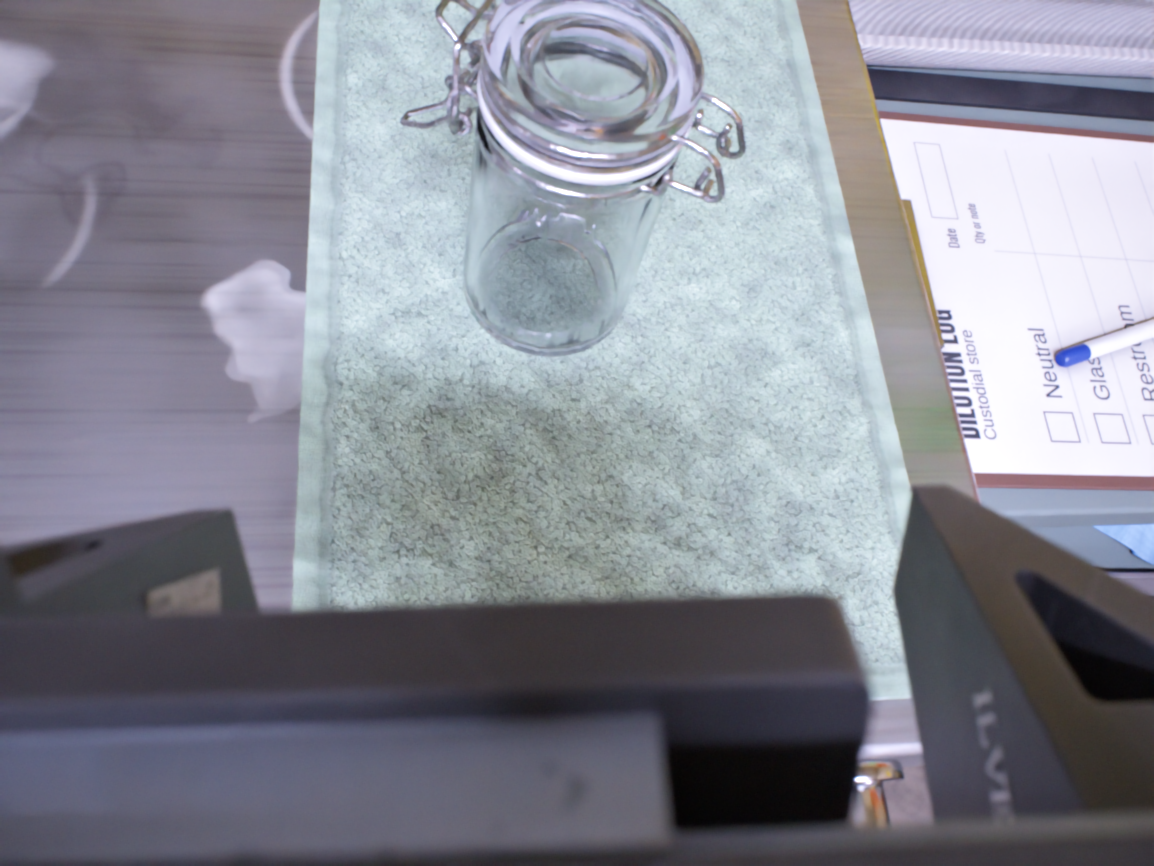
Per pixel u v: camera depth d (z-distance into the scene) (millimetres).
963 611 98
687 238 322
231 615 59
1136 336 511
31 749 54
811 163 345
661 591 269
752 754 57
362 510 265
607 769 52
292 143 318
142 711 54
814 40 378
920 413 313
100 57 320
